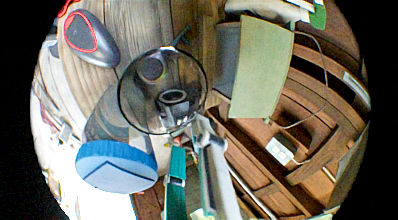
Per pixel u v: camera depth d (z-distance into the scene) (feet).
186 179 6.717
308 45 0.555
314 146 0.771
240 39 0.405
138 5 0.362
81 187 2.494
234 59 0.973
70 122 1.679
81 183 2.487
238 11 0.560
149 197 5.239
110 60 0.393
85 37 0.197
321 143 0.648
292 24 0.300
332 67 0.294
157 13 0.468
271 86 0.534
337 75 0.264
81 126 2.103
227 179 0.178
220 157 0.230
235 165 3.177
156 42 0.592
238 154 2.789
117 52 0.411
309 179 0.771
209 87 1.004
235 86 0.555
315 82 0.524
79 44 0.190
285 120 1.146
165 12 0.489
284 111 1.207
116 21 0.349
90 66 0.390
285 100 1.145
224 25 0.581
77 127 1.973
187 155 6.601
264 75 0.499
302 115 0.935
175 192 0.308
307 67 0.690
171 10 0.502
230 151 3.189
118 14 0.325
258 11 0.449
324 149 0.536
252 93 0.573
